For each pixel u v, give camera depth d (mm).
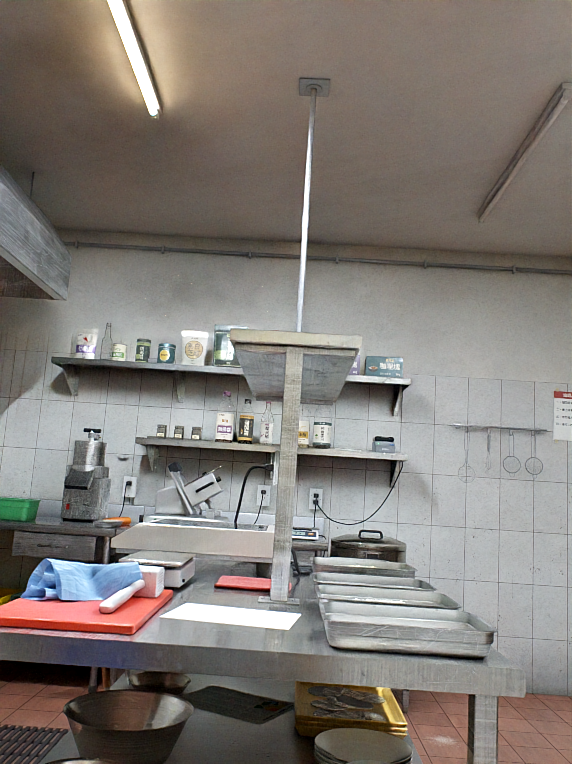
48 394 4234
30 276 3244
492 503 4091
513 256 4329
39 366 4263
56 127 3126
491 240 4122
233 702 1890
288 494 1531
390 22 2294
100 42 2498
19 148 3351
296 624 1266
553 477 4110
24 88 2828
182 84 2727
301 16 2293
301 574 2050
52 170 3568
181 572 1595
